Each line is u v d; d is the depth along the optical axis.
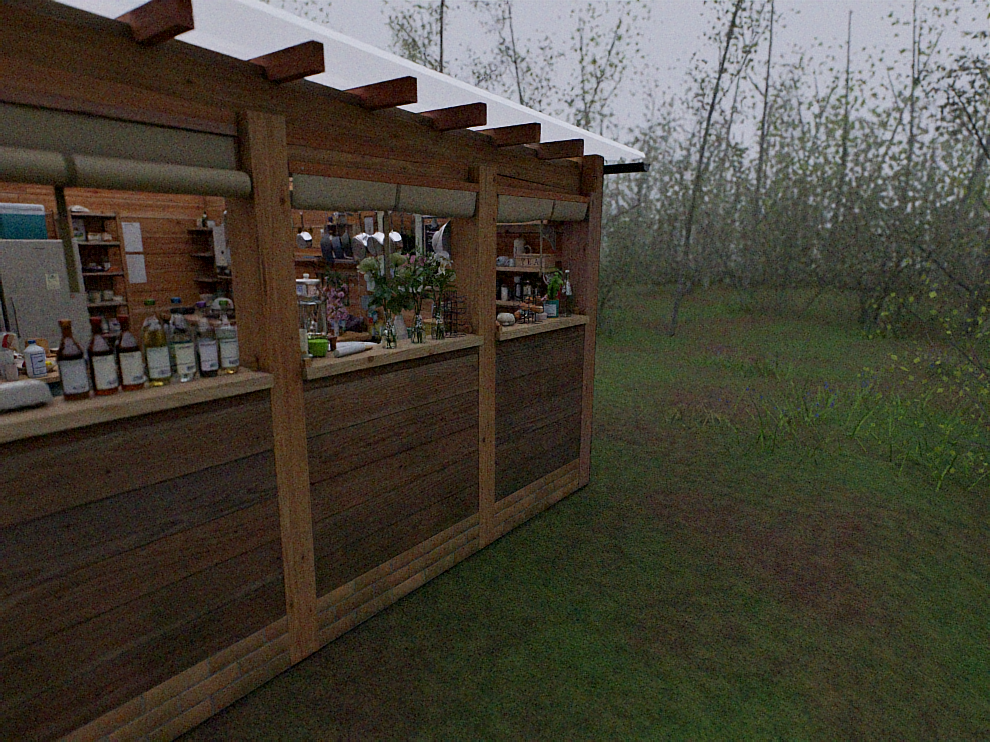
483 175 3.059
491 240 3.183
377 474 2.783
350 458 2.638
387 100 2.478
